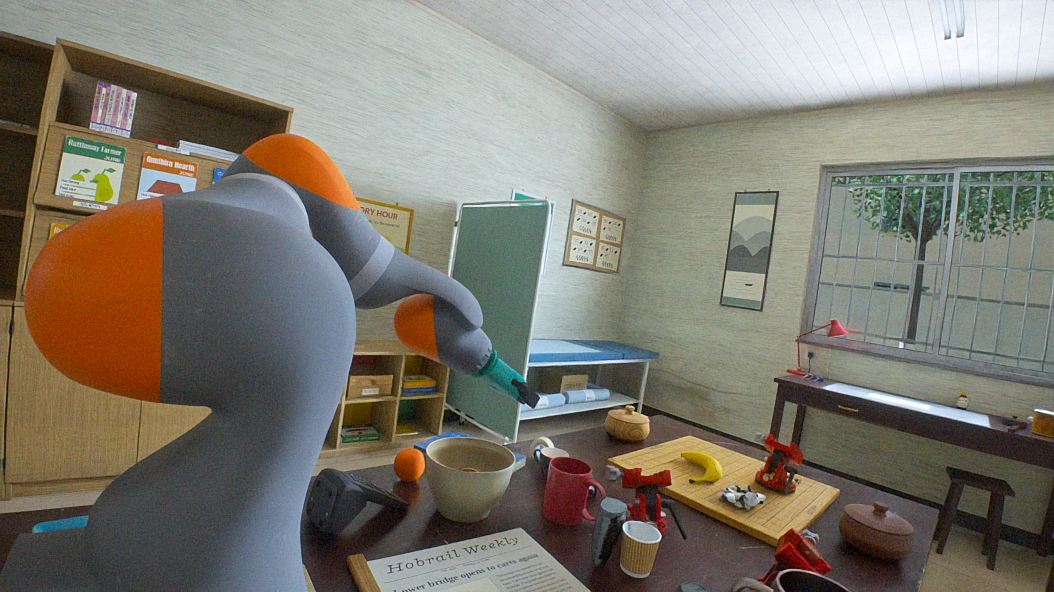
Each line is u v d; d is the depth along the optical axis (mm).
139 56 1981
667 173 4493
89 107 1865
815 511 936
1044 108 2449
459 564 637
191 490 319
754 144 3867
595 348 3806
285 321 334
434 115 3064
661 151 4569
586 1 2643
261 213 371
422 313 866
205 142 2193
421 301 887
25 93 1705
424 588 574
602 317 4516
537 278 2582
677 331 4236
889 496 1104
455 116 3174
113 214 314
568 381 3761
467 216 3180
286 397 344
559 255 4015
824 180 3489
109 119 1735
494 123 3403
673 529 834
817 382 2980
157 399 318
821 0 2243
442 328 864
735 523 863
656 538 699
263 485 339
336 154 2662
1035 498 2306
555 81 3764
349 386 2538
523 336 2626
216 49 2191
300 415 354
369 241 776
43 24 1726
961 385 2668
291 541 381
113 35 1902
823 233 3495
